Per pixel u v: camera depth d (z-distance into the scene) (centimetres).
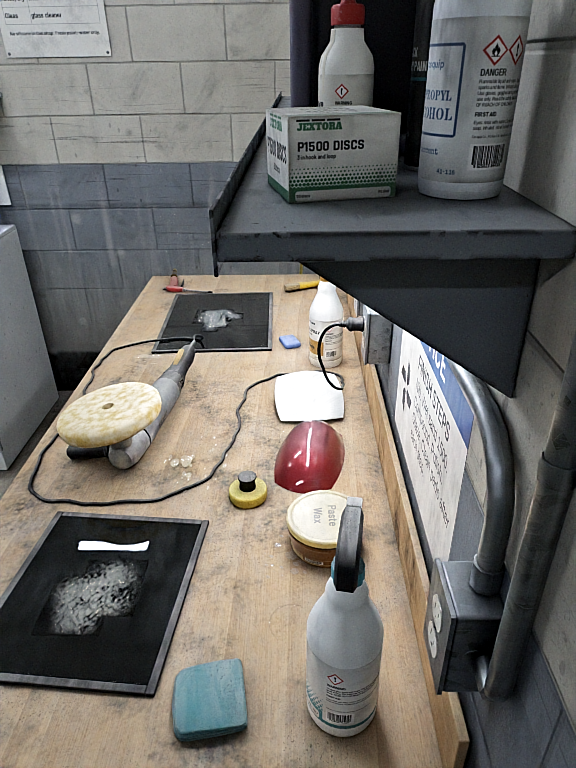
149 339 170.0
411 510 89.4
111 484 111.5
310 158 43.1
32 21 235.5
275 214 41.4
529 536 39.9
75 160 262.9
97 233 279.6
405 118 64.7
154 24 236.0
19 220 276.9
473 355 46.9
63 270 289.2
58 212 274.8
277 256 37.7
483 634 51.3
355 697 64.9
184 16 234.4
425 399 82.1
